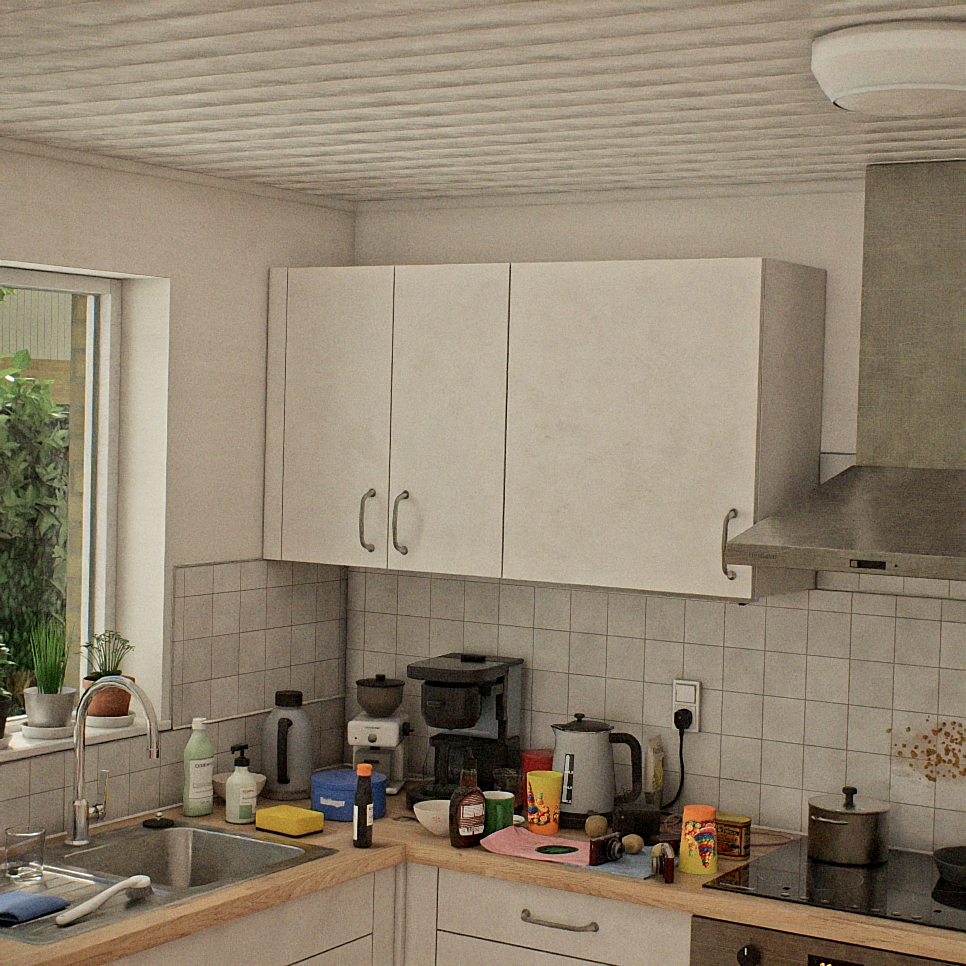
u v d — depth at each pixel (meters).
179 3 2.410
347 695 4.769
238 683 4.405
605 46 2.619
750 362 3.789
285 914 3.653
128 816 4.098
